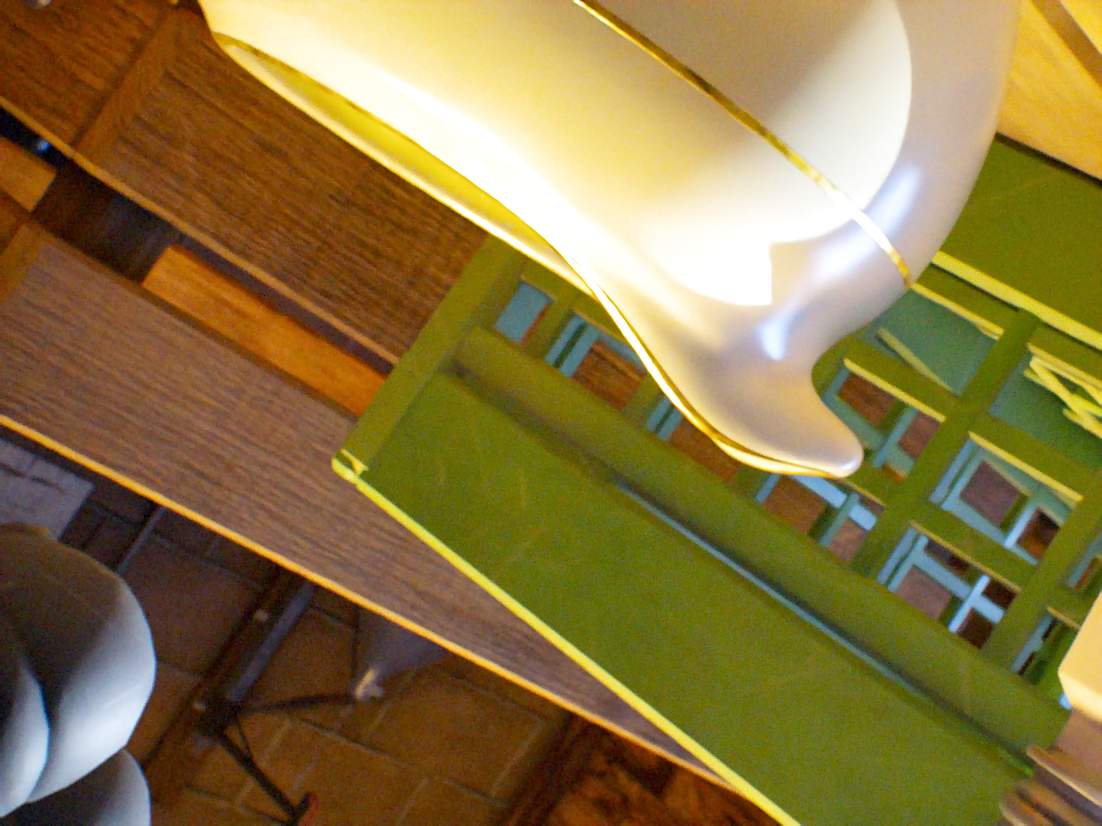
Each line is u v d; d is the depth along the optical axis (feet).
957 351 1.962
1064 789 0.924
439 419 1.480
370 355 12.678
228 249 1.709
